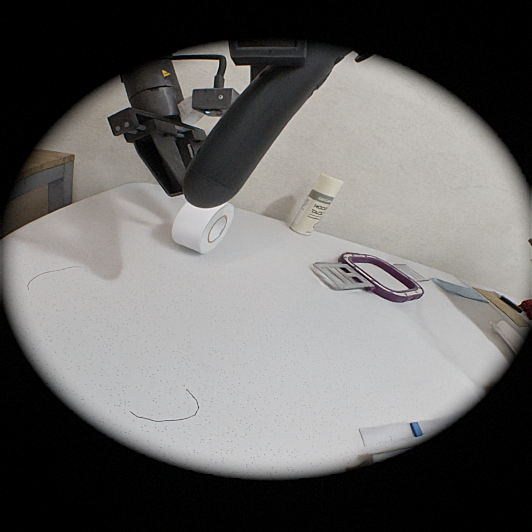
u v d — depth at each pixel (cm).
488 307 51.7
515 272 75.0
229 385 15.2
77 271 19.3
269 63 7.1
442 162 51.2
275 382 16.6
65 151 46.1
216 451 11.0
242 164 9.8
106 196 35.0
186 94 41.5
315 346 21.4
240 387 15.3
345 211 58.8
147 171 50.8
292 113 9.0
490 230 63.5
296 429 13.6
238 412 13.6
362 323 27.5
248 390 15.3
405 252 67.4
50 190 42.4
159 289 21.2
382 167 52.1
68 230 23.9
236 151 9.2
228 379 15.6
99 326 15.6
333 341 22.9
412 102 43.1
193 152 26.4
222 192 10.5
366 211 59.0
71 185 45.4
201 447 10.9
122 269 21.8
